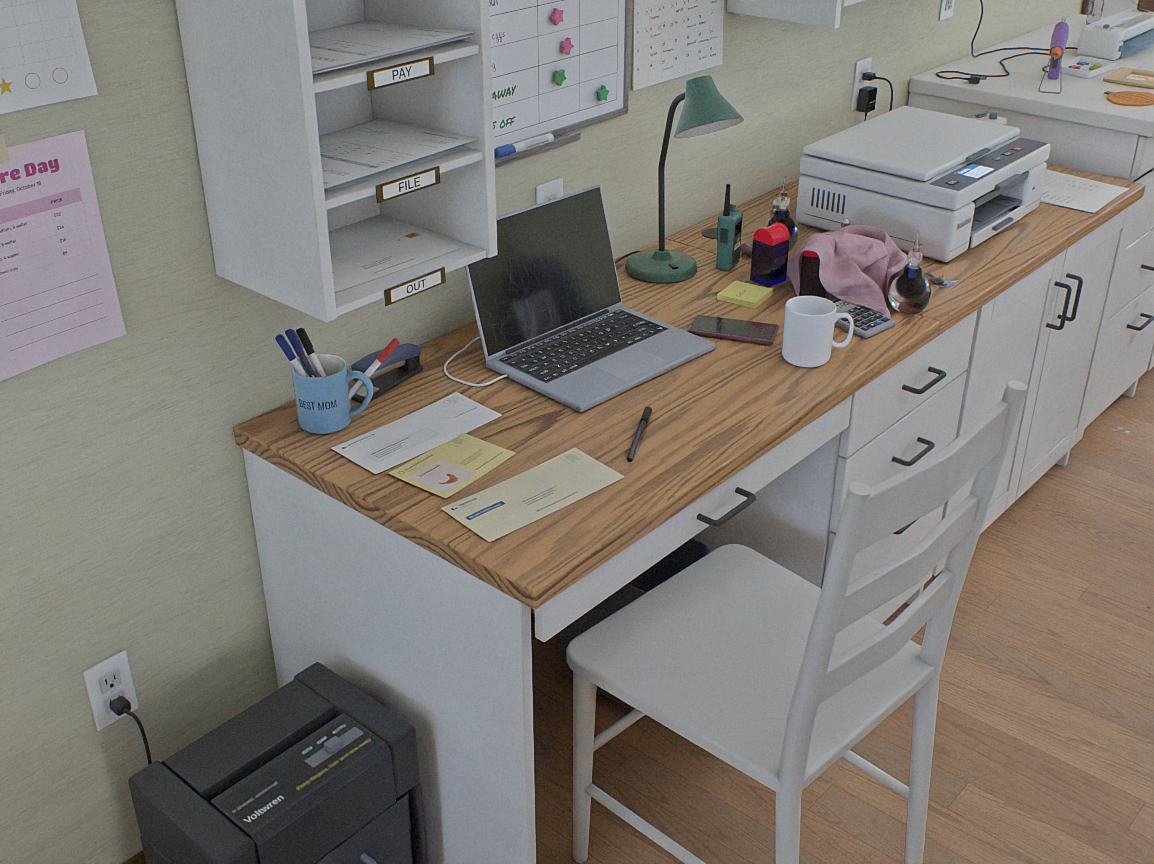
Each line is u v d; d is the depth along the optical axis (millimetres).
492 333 2047
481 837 1873
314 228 1576
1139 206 2976
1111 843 2165
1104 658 2592
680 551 2451
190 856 1648
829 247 2258
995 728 2412
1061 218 2674
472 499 1706
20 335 1586
